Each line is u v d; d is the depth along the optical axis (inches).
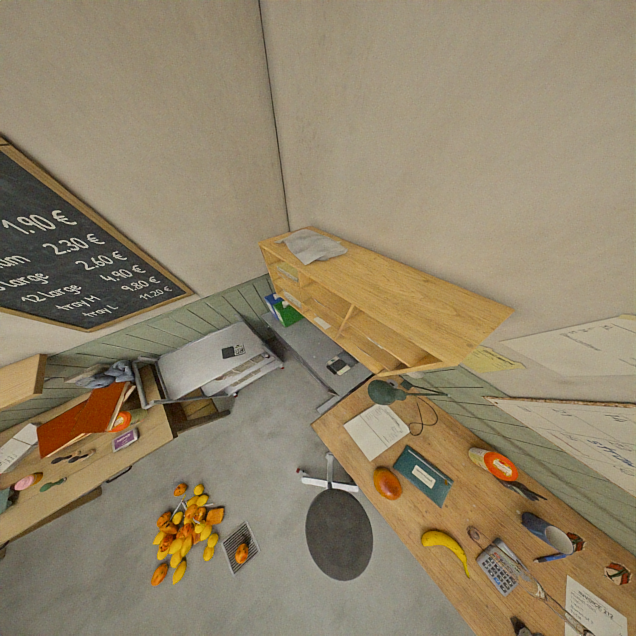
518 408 21.39
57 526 44.68
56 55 11.49
